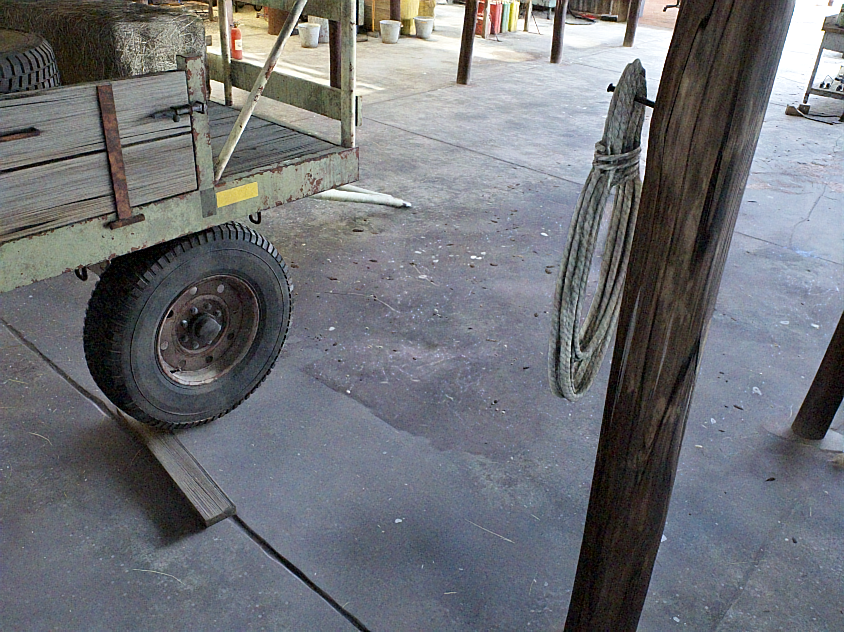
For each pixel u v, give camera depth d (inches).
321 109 110.30
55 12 110.13
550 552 94.56
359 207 191.26
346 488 102.71
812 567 94.54
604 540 48.77
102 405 116.17
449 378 126.82
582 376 49.36
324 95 108.81
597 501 48.29
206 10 451.47
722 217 37.46
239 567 90.11
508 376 128.25
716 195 36.57
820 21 545.12
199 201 90.51
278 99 116.12
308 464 106.53
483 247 173.73
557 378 47.92
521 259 169.10
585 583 52.02
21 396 116.84
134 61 107.84
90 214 80.47
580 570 52.43
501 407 120.45
